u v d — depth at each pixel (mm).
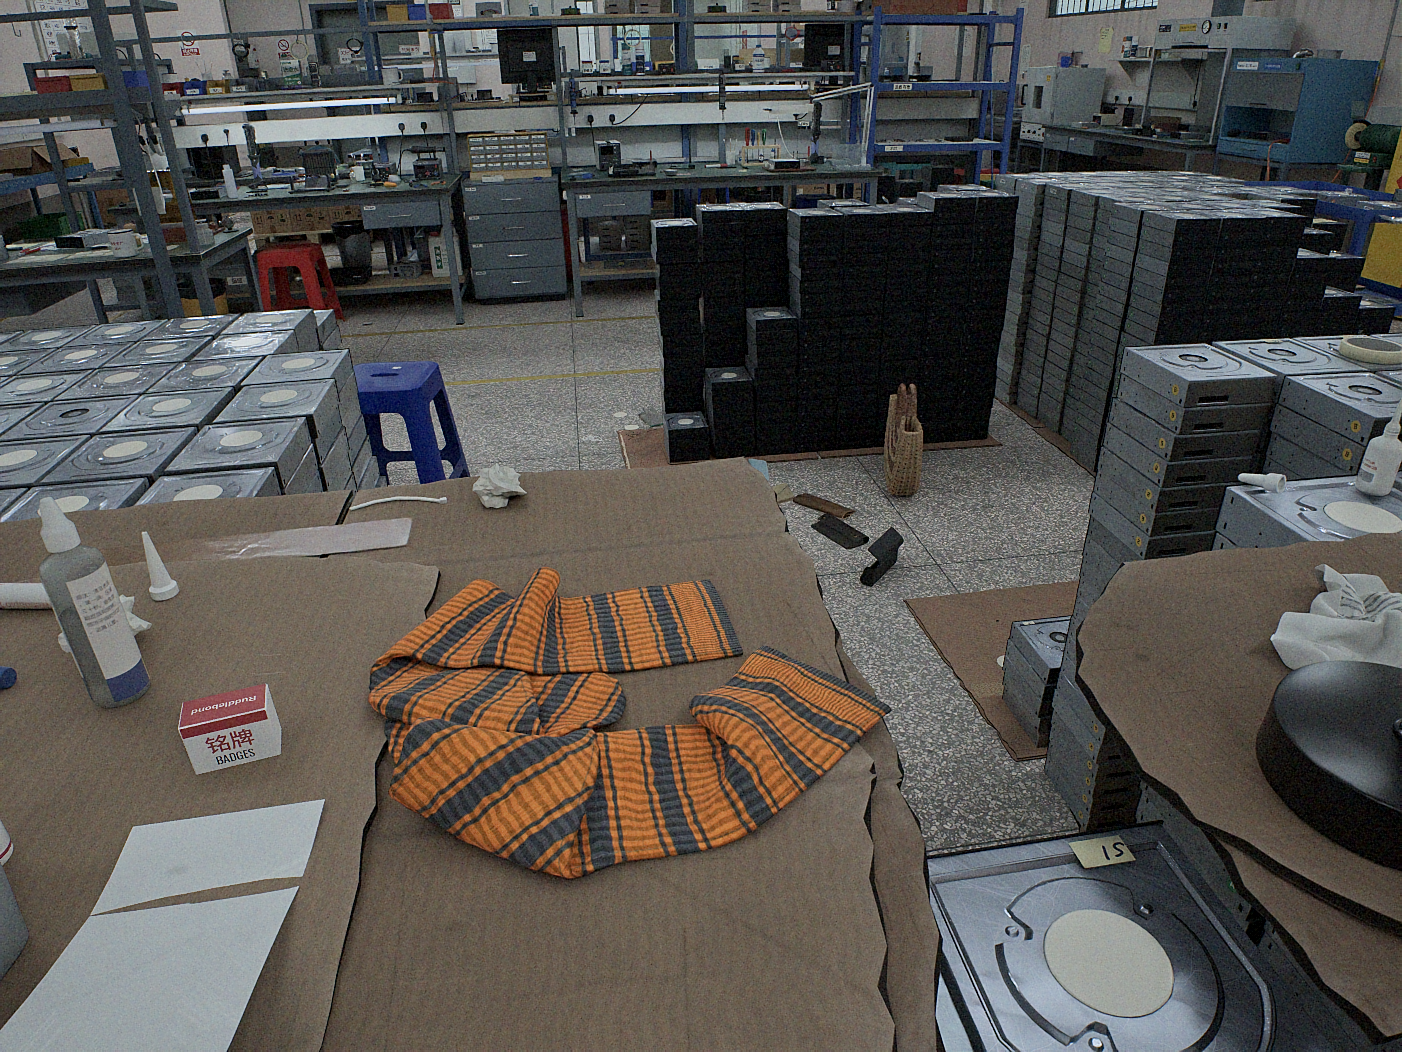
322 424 1347
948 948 399
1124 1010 367
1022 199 3391
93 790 413
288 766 428
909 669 2110
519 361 4379
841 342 3092
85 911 352
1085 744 1593
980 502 2894
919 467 2795
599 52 9593
